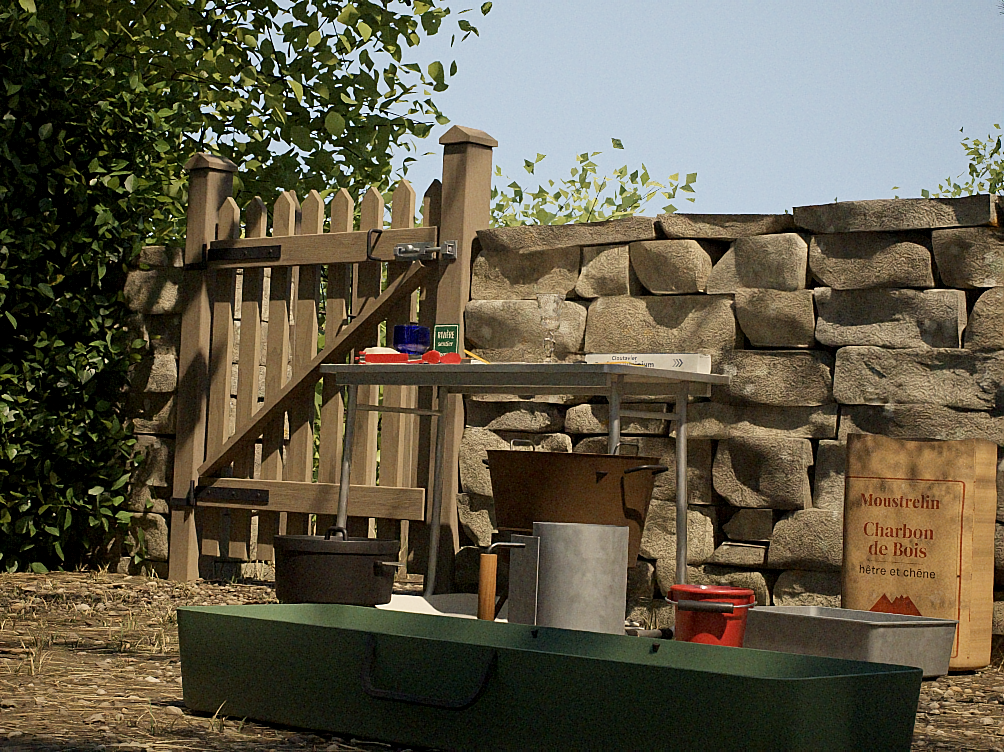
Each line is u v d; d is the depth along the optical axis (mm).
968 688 3645
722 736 2183
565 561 3252
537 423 4953
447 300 5148
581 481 3745
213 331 5767
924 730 2969
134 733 2553
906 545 3947
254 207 5685
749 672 2515
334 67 8452
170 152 6307
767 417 4517
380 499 5260
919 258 4279
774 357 4514
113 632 3982
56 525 5844
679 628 3515
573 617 3245
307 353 5507
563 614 3248
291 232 5592
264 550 5570
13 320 5600
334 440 5418
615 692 2278
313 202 5529
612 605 3266
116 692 2929
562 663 2327
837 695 2210
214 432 5737
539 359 4942
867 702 2254
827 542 4371
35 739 2453
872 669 2404
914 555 3935
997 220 4188
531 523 3777
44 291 5825
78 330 5951
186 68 6686
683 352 4667
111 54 6012
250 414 5642
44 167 5914
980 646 3928
